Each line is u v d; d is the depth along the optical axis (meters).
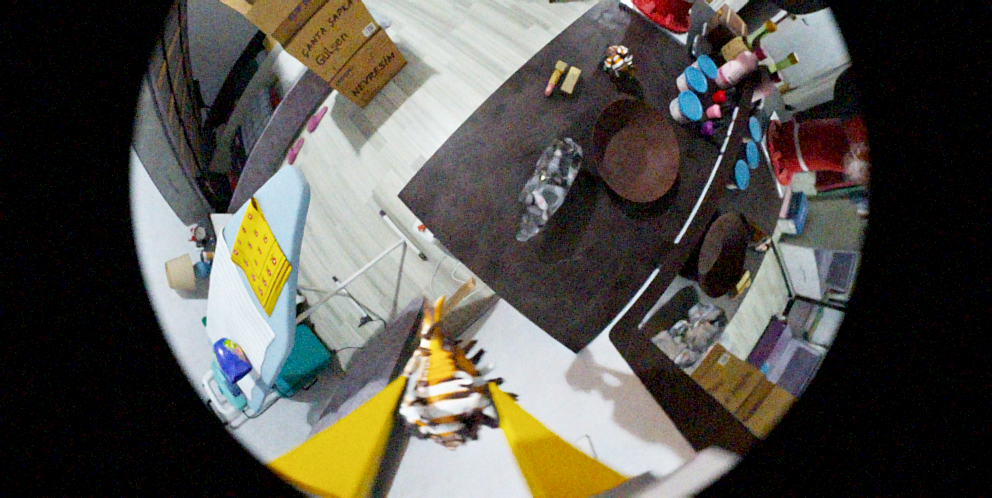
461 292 0.818
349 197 1.188
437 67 1.261
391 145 1.214
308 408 0.628
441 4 1.330
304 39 0.617
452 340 0.097
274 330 0.264
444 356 0.090
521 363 0.447
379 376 0.499
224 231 0.294
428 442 0.326
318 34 0.659
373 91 1.214
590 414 0.198
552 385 0.310
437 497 0.137
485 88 1.232
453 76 1.249
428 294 1.112
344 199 1.188
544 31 1.271
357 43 0.876
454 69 1.255
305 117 1.207
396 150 1.209
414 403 0.064
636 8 0.389
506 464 0.181
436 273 1.125
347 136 1.234
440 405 0.063
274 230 0.289
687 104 0.331
